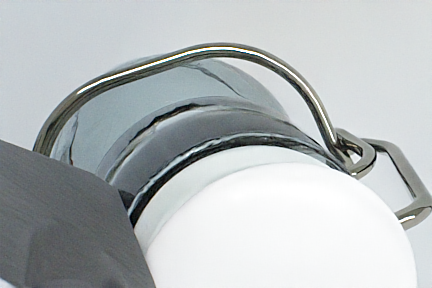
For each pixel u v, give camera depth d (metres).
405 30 0.330
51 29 0.333
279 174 0.073
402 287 0.080
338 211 0.075
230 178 0.072
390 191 0.390
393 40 0.333
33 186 0.058
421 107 0.356
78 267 0.051
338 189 0.075
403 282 0.080
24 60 0.344
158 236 0.070
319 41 0.334
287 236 0.072
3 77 0.350
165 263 0.069
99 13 0.328
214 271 0.070
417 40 0.333
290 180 0.073
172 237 0.069
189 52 0.124
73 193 0.068
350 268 0.075
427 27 0.329
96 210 0.068
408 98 0.353
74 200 0.065
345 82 0.348
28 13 0.328
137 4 0.325
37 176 0.064
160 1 0.323
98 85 0.119
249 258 0.071
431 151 0.373
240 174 0.072
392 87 0.349
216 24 0.330
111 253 0.055
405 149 0.372
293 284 0.072
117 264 0.053
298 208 0.073
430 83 0.347
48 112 0.362
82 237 0.054
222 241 0.070
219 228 0.070
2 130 0.369
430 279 0.432
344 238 0.075
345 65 0.342
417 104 0.355
